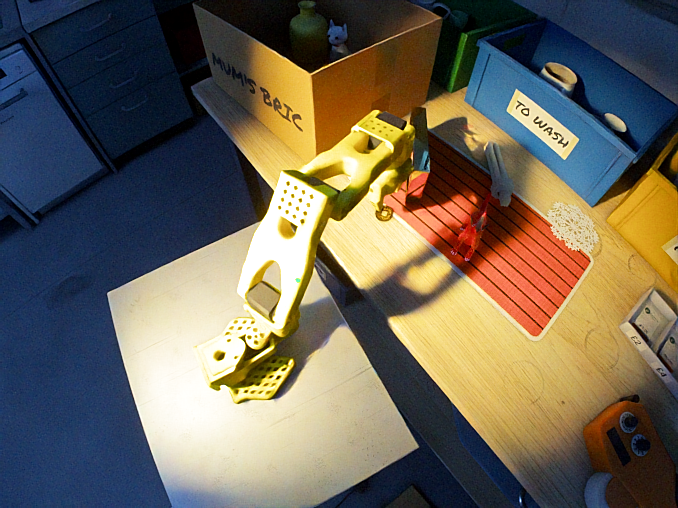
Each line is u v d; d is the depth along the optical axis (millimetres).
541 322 493
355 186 328
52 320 1397
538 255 546
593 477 375
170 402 422
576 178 595
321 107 523
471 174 627
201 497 368
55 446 1145
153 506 1066
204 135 1905
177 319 475
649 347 443
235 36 554
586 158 554
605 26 611
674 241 474
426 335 493
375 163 349
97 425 1195
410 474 1125
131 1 1201
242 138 681
